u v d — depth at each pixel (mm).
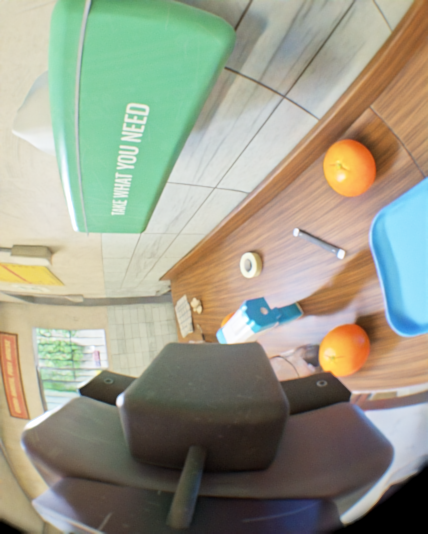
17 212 319
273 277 380
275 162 307
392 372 105
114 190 140
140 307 2482
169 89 79
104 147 104
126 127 95
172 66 68
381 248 174
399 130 133
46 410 1352
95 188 135
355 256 216
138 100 82
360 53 111
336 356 159
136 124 94
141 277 937
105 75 66
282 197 367
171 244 583
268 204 405
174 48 60
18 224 357
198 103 89
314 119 222
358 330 163
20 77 121
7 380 1311
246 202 390
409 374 77
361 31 83
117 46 56
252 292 437
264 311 236
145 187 144
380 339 146
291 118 223
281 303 349
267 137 255
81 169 115
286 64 151
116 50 57
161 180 140
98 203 152
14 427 950
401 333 108
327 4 72
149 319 2440
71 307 2163
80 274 777
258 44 134
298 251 325
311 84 170
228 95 192
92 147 102
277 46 133
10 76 114
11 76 115
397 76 104
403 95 108
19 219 341
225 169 313
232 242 528
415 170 121
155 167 126
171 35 55
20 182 252
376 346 148
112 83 71
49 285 952
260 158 296
